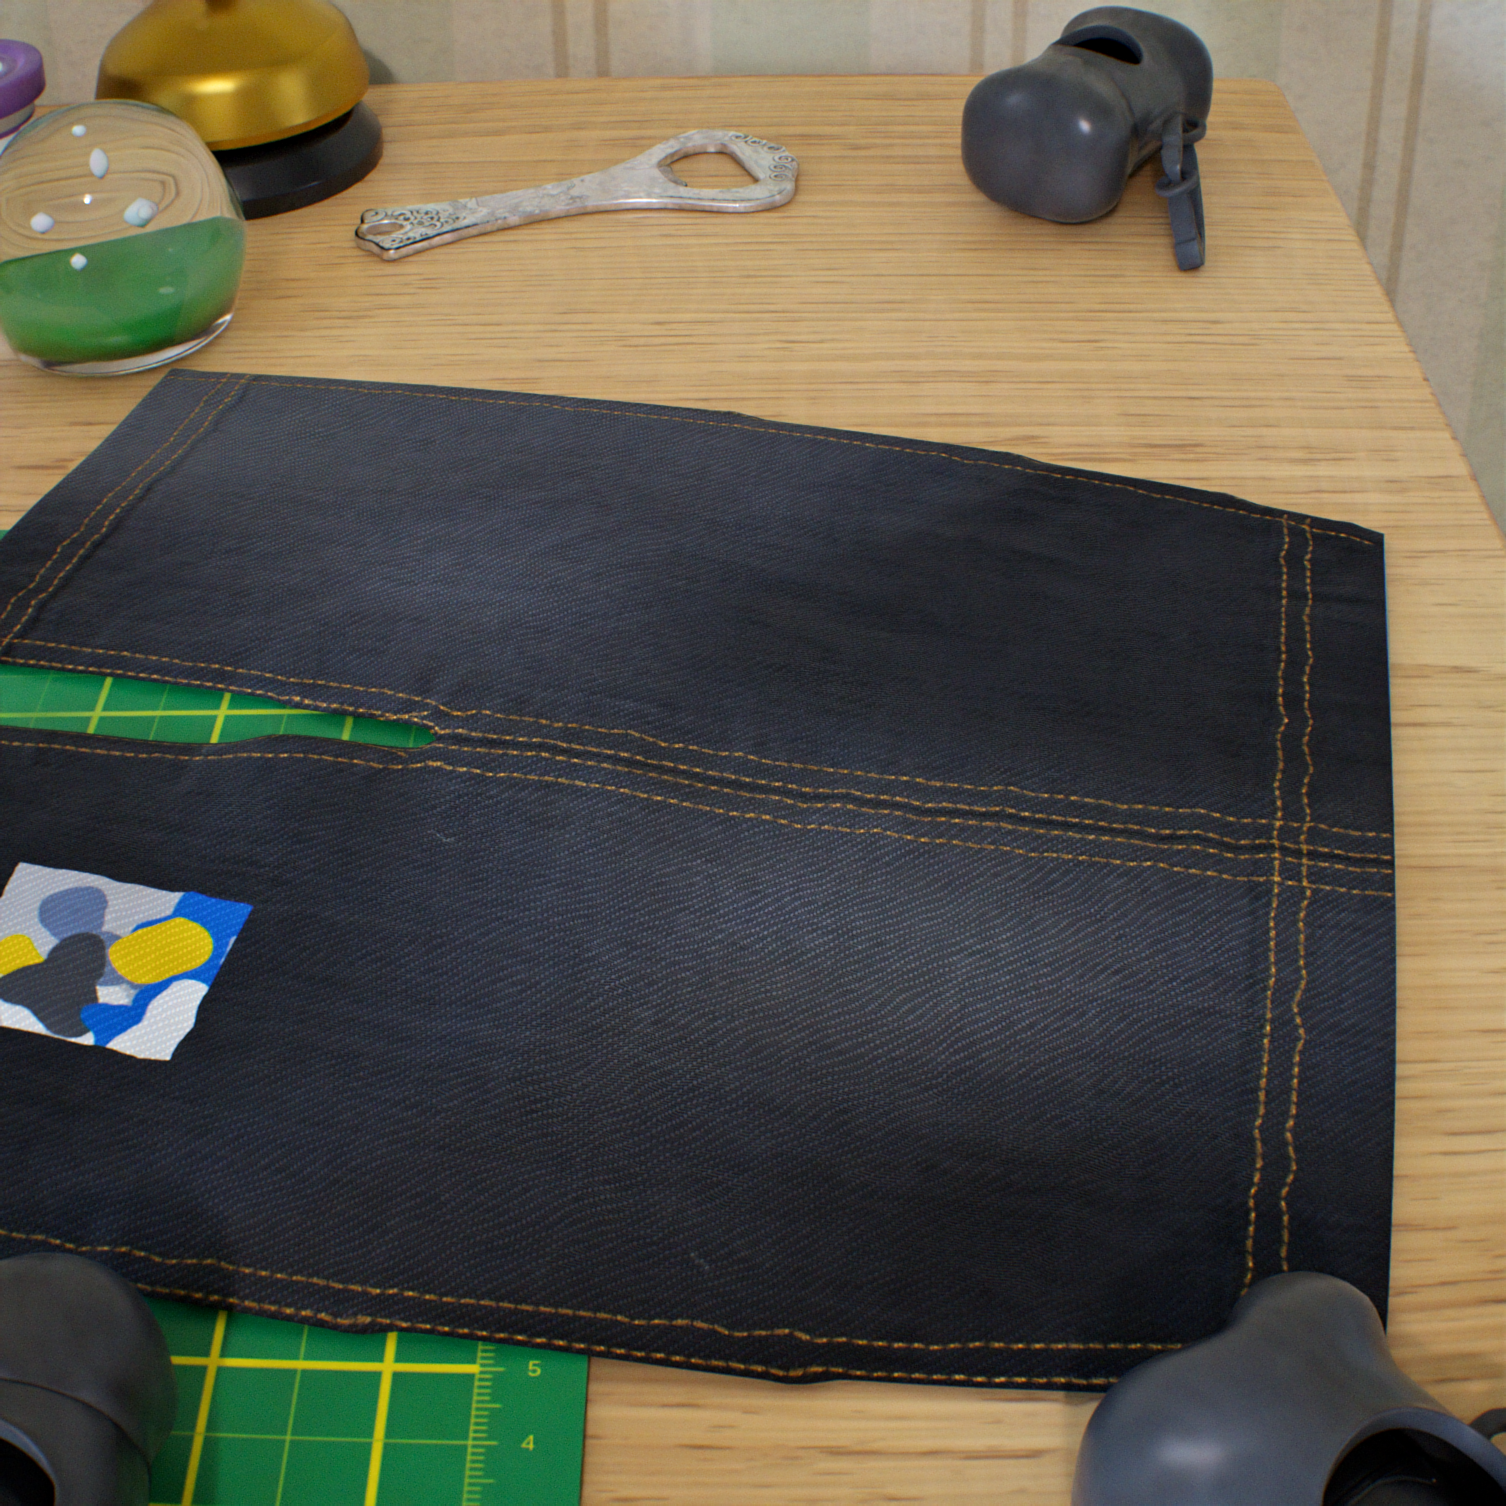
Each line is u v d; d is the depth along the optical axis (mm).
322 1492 298
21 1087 354
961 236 601
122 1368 277
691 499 491
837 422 524
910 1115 352
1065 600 462
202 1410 308
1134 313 566
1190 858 399
